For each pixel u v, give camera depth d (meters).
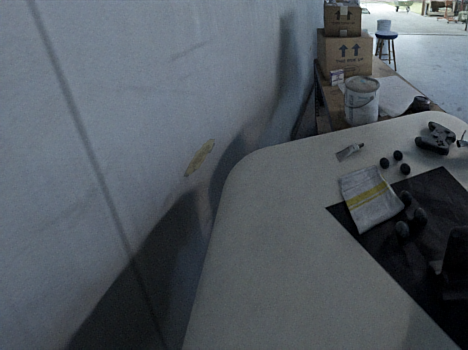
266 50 1.158
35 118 0.311
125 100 0.436
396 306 0.337
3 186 0.283
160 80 0.517
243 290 0.354
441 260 0.384
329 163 0.617
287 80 1.576
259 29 1.065
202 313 0.328
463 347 0.299
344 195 0.516
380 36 3.147
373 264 0.389
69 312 0.354
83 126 0.368
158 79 0.511
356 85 0.886
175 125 0.564
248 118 0.969
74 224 0.358
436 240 0.426
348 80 0.932
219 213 0.479
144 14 0.474
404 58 3.894
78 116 0.361
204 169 0.681
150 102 0.492
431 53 4.204
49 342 0.331
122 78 0.430
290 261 0.392
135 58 0.455
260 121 1.101
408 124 0.802
